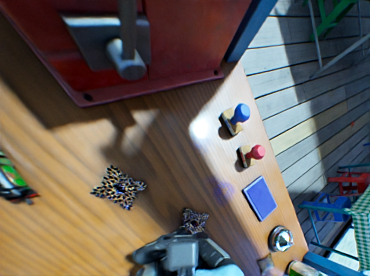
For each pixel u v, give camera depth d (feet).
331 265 1.564
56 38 0.433
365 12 7.151
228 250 1.201
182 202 0.962
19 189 0.567
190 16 0.557
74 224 0.702
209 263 0.551
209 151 1.023
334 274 1.503
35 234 0.640
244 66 3.945
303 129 5.583
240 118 0.907
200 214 1.038
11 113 0.574
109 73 0.626
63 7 0.381
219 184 1.092
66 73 0.542
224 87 1.031
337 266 1.527
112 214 0.775
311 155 6.046
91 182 0.718
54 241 0.673
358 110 7.902
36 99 0.603
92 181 0.720
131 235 0.830
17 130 0.586
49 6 0.368
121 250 0.813
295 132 5.354
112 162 0.752
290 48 4.772
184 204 0.970
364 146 8.868
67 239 0.695
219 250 0.588
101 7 0.415
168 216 0.925
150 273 0.543
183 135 0.921
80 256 0.726
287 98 4.944
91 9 0.409
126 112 0.760
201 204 1.034
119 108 0.744
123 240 0.813
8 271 0.612
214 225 1.107
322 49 5.673
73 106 0.659
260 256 1.410
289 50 4.758
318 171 6.450
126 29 0.412
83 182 0.703
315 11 5.223
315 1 5.167
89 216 0.728
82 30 0.421
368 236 4.143
